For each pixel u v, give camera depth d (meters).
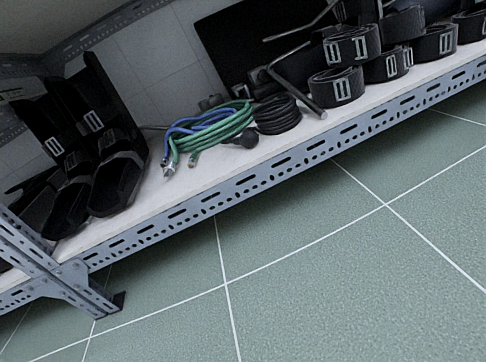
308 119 0.482
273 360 0.348
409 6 0.492
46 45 0.654
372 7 0.513
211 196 0.833
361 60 0.438
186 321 0.470
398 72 0.463
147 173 0.627
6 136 0.821
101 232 0.464
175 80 0.928
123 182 0.484
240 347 0.386
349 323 0.347
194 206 0.459
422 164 0.540
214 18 0.795
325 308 0.384
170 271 0.613
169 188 0.492
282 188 0.704
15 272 0.494
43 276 0.461
